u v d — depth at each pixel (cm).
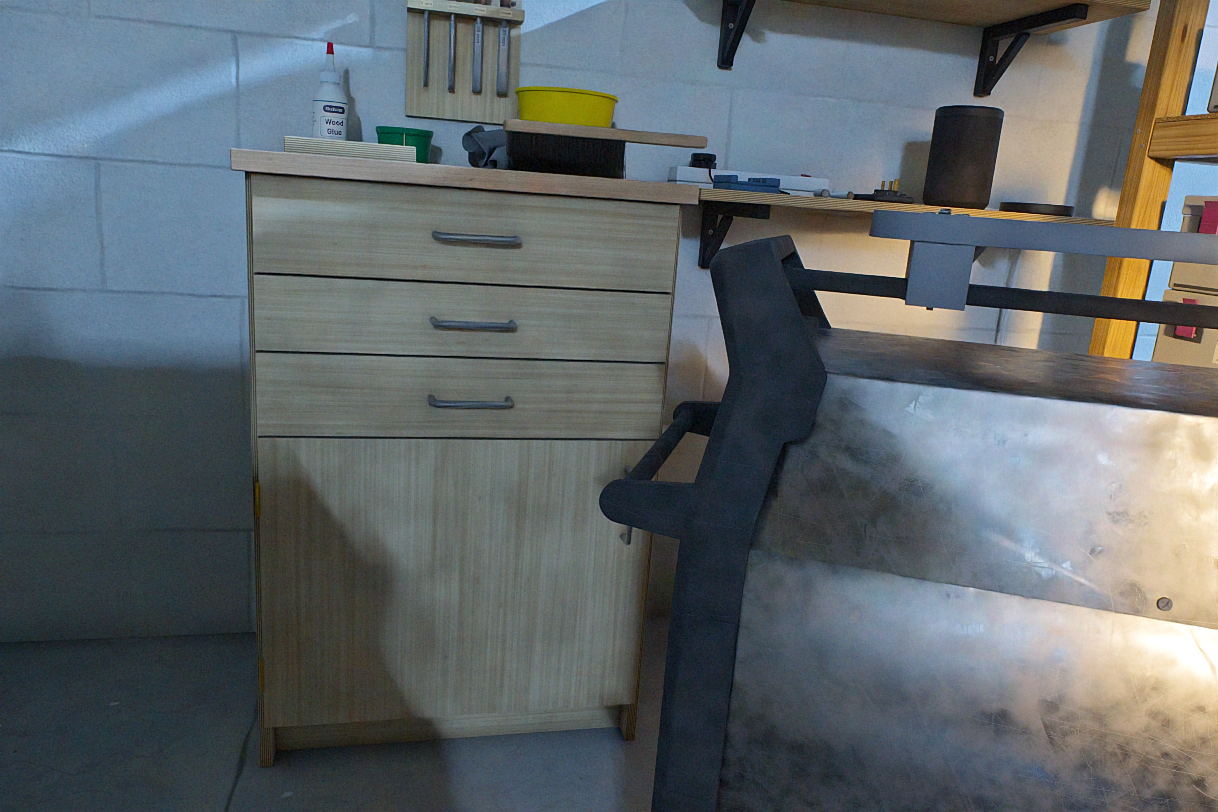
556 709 146.3
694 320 176.1
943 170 152.9
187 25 143.8
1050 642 58.2
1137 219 163.7
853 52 169.7
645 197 120.4
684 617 64.1
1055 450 57.7
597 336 125.9
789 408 61.1
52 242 147.3
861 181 176.7
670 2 159.9
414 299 118.9
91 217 147.7
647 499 64.0
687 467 183.8
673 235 124.7
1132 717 57.8
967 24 172.3
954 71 175.3
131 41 142.6
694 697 65.3
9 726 138.1
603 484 131.8
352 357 119.0
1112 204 190.9
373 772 133.7
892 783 63.3
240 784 128.9
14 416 152.6
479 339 122.2
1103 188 189.4
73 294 149.9
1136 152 163.0
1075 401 57.4
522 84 157.7
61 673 153.3
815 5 165.9
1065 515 57.5
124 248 149.9
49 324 150.3
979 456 58.8
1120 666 57.3
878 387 60.5
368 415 121.4
